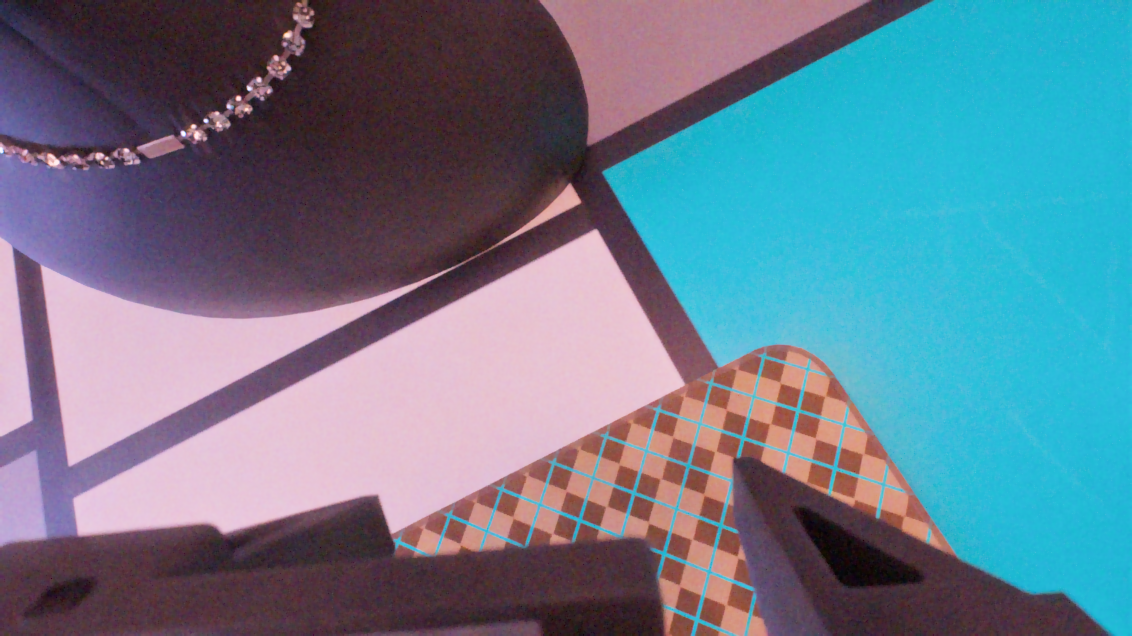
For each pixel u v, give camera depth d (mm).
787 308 256
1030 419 226
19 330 328
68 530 285
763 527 85
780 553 77
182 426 291
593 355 265
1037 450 223
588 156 297
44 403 310
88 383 309
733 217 273
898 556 72
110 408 302
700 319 261
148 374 304
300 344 293
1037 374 231
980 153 262
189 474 282
